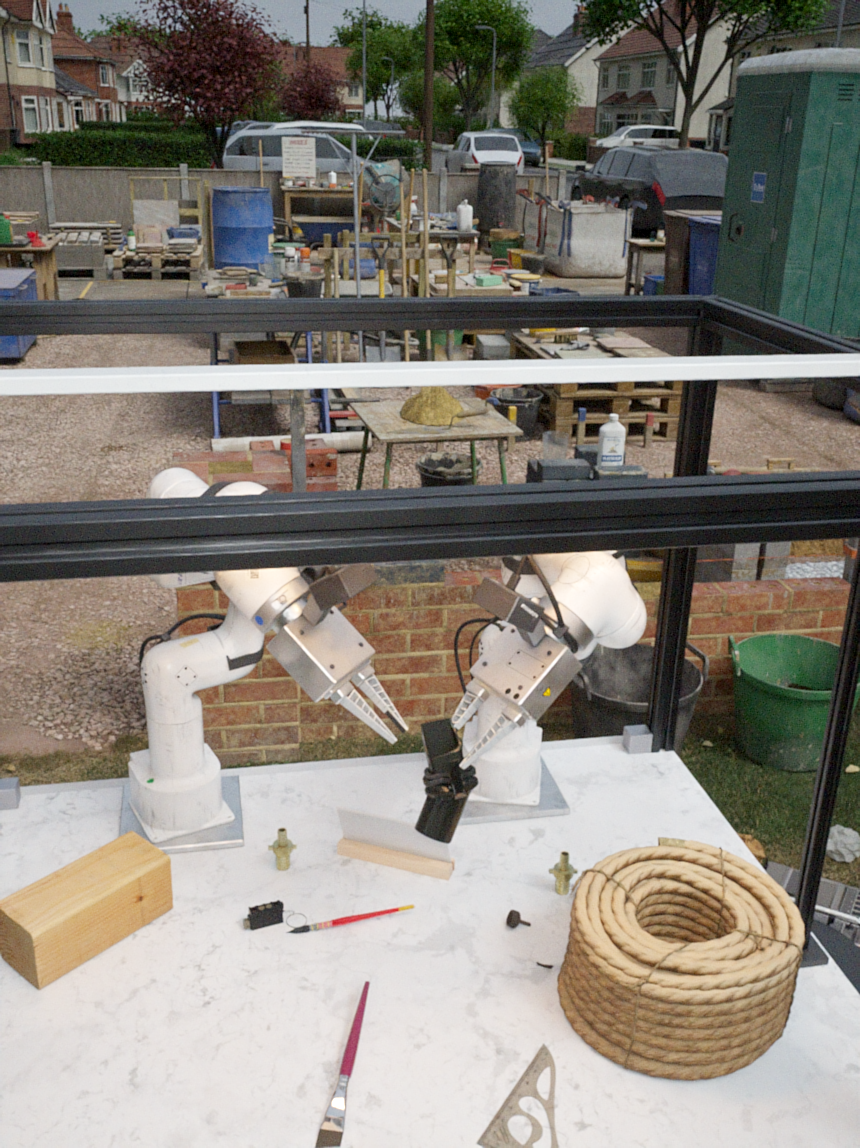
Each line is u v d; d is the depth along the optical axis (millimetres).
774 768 3375
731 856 1429
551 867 1625
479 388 6986
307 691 1260
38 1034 1311
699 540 789
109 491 5722
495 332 9429
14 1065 1268
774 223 7902
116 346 9247
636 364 1103
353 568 1237
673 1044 1247
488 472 6157
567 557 1359
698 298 1640
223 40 18100
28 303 1467
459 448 6603
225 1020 1338
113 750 3405
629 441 6794
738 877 1403
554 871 1557
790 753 3332
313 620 1272
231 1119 1206
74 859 1618
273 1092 1241
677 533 783
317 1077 1261
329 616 1308
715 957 1257
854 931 2578
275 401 6483
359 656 1296
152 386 1016
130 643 4081
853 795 3238
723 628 3581
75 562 707
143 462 6202
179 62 18091
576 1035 1328
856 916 2628
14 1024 1325
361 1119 1210
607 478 4741
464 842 1677
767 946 1292
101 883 1430
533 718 1265
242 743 3309
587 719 3239
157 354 8951
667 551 1812
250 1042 1307
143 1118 1205
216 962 1429
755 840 2947
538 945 1471
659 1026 1247
